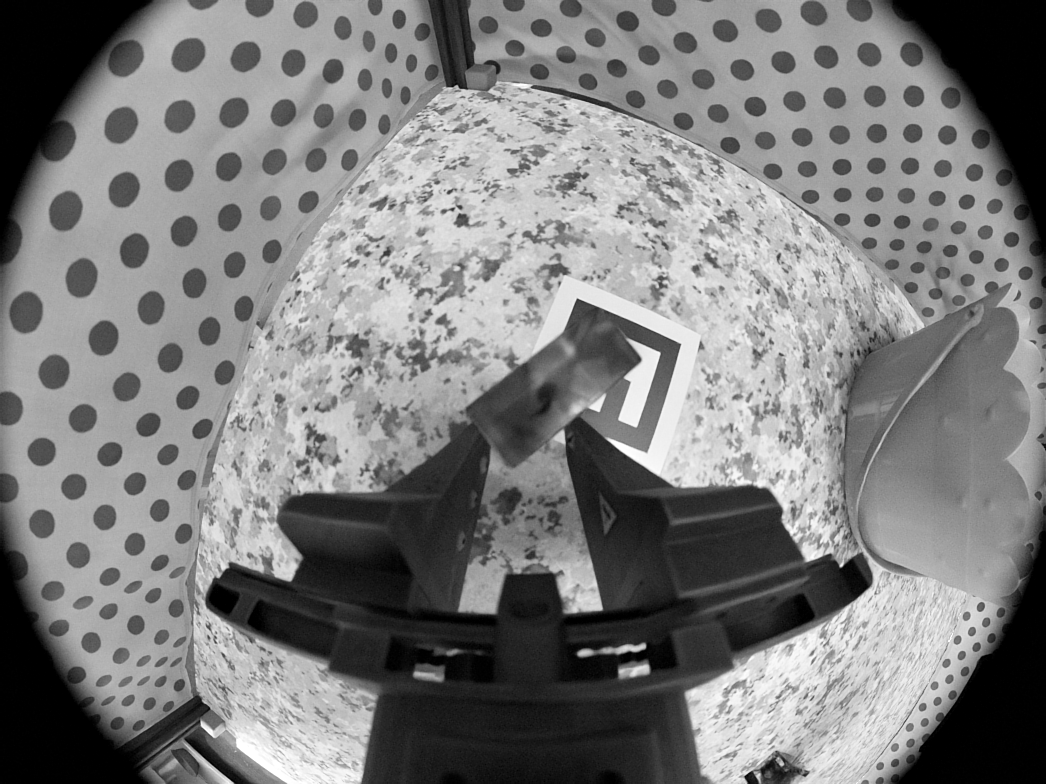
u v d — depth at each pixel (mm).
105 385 62
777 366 146
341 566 55
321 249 160
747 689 116
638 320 150
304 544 52
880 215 120
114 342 63
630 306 151
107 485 68
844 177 118
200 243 97
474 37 143
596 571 88
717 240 158
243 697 113
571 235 158
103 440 65
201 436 131
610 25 113
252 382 148
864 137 83
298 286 156
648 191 163
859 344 148
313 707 116
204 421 130
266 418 145
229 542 134
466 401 145
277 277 1153
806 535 131
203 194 85
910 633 104
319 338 151
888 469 99
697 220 160
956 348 61
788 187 158
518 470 141
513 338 149
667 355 147
